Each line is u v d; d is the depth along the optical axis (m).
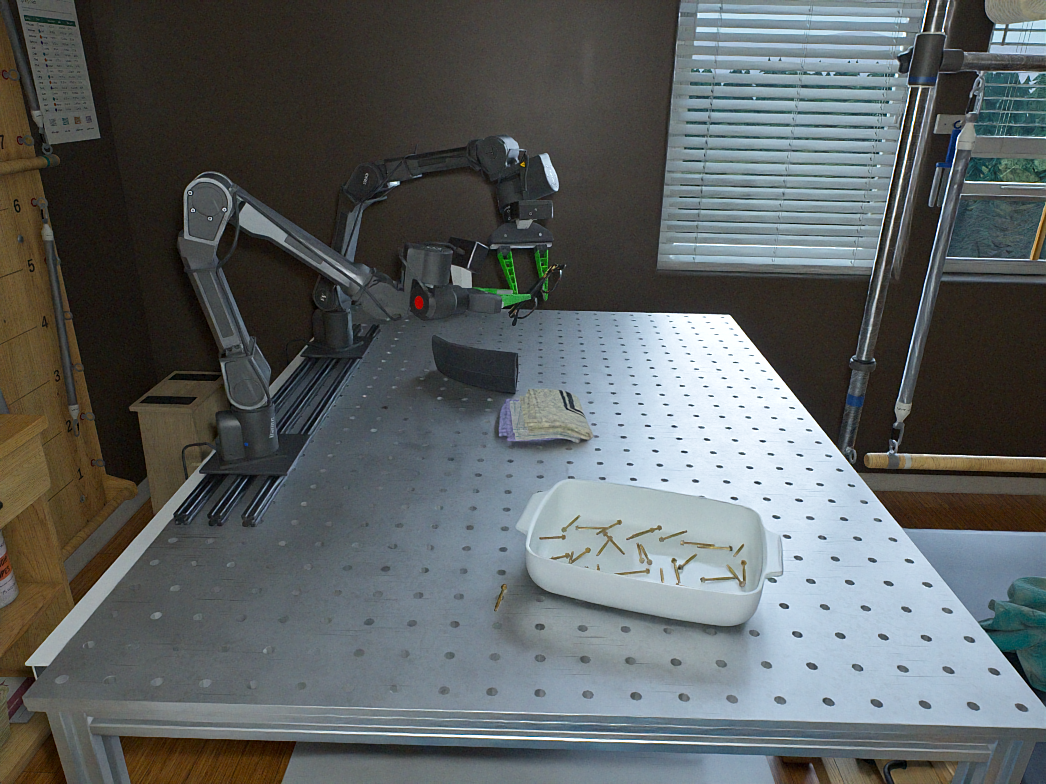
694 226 2.694
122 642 0.842
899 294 2.702
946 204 1.359
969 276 2.746
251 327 2.794
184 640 0.847
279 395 1.456
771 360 2.807
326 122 2.511
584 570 0.889
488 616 0.897
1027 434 2.905
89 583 2.343
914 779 1.188
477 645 0.850
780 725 0.763
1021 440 2.916
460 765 1.480
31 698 0.765
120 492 2.440
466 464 1.249
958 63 1.257
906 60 1.316
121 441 2.642
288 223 1.089
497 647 0.848
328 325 1.657
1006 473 2.972
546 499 1.037
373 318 1.989
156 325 2.798
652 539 1.044
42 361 2.145
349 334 1.682
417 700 0.773
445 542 1.038
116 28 2.412
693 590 0.858
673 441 1.347
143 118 2.516
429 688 0.789
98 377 2.492
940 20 1.235
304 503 1.129
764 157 2.594
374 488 1.169
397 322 1.961
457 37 2.404
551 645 0.853
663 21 2.376
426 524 1.078
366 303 1.140
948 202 1.354
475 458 1.269
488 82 2.454
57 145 2.247
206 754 1.766
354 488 1.168
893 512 2.846
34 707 0.771
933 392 2.845
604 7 2.363
